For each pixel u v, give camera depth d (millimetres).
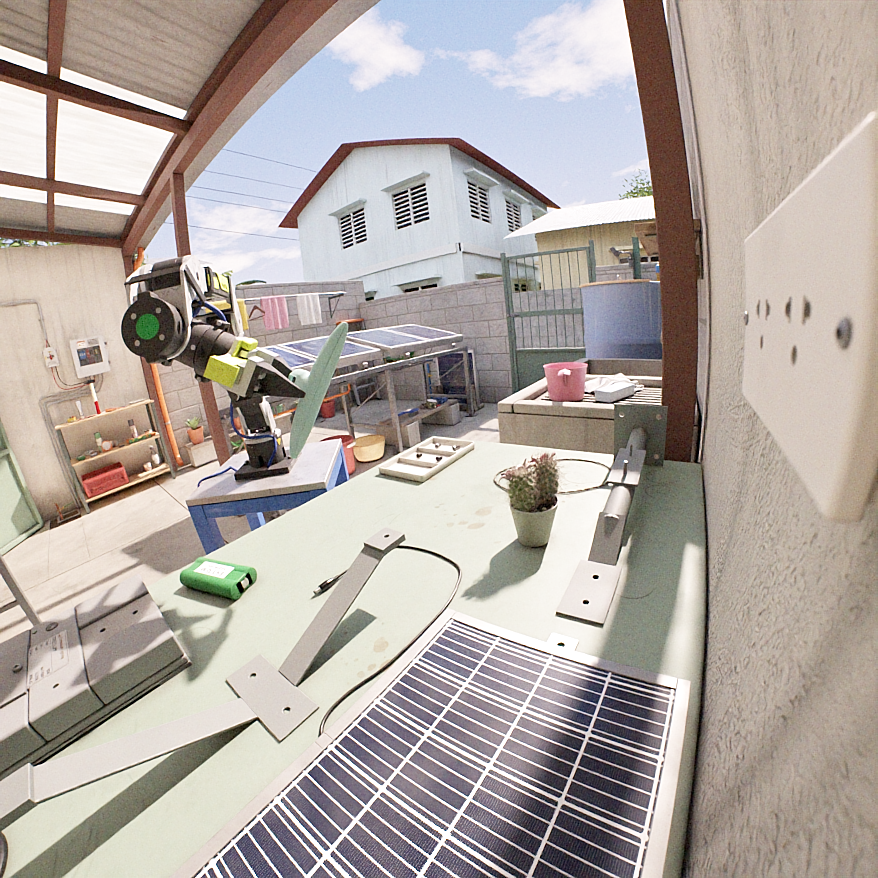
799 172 117
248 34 952
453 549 479
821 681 79
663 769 164
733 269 316
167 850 138
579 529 484
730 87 207
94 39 813
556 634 313
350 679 287
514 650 289
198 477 3033
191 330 360
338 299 4728
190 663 292
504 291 3995
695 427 754
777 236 78
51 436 2302
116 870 122
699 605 308
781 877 60
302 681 284
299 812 162
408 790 178
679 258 552
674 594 331
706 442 594
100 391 2640
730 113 225
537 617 342
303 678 287
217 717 225
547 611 348
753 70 148
